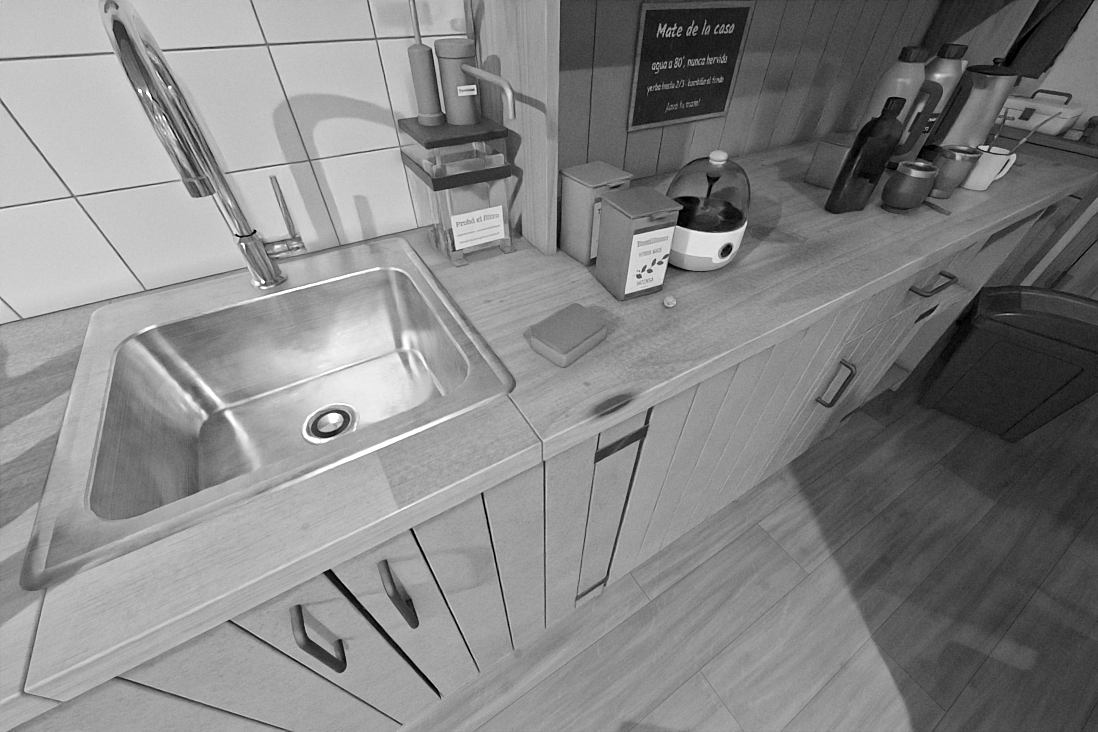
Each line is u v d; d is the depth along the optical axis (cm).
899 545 131.6
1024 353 143.7
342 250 77.5
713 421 78.7
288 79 61.8
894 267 76.1
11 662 32.0
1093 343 130.9
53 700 32.8
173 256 67.2
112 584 36.1
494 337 60.5
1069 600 120.4
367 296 75.4
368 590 50.9
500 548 63.1
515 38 61.4
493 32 65.7
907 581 123.8
